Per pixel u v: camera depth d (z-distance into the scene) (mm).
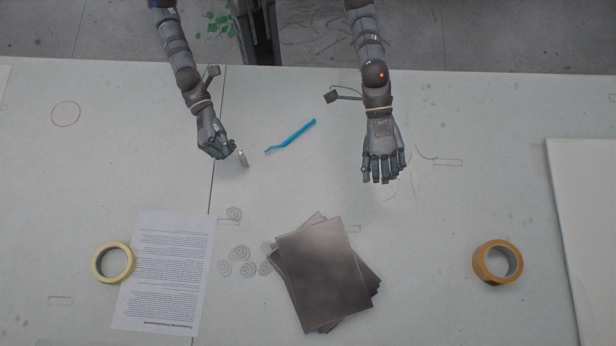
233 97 1245
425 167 1166
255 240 1109
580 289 1043
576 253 1071
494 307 1047
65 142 1207
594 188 1124
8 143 1209
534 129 1197
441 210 1127
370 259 1088
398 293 1061
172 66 1100
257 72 1271
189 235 1115
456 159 1172
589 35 2351
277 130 1209
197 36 2391
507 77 1252
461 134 1196
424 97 1235
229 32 2397
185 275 1083
